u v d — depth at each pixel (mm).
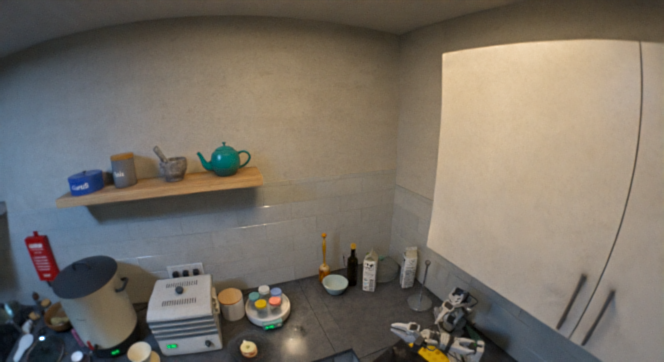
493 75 586
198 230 1226
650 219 246
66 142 835
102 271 804
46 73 694
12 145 663
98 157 934
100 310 718
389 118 1528
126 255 1083
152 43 921
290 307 1291
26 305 779
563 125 429
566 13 539
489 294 1002
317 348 1027
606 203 346
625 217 302
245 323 1151
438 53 1164
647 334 204
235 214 1290
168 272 1195
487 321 1002
